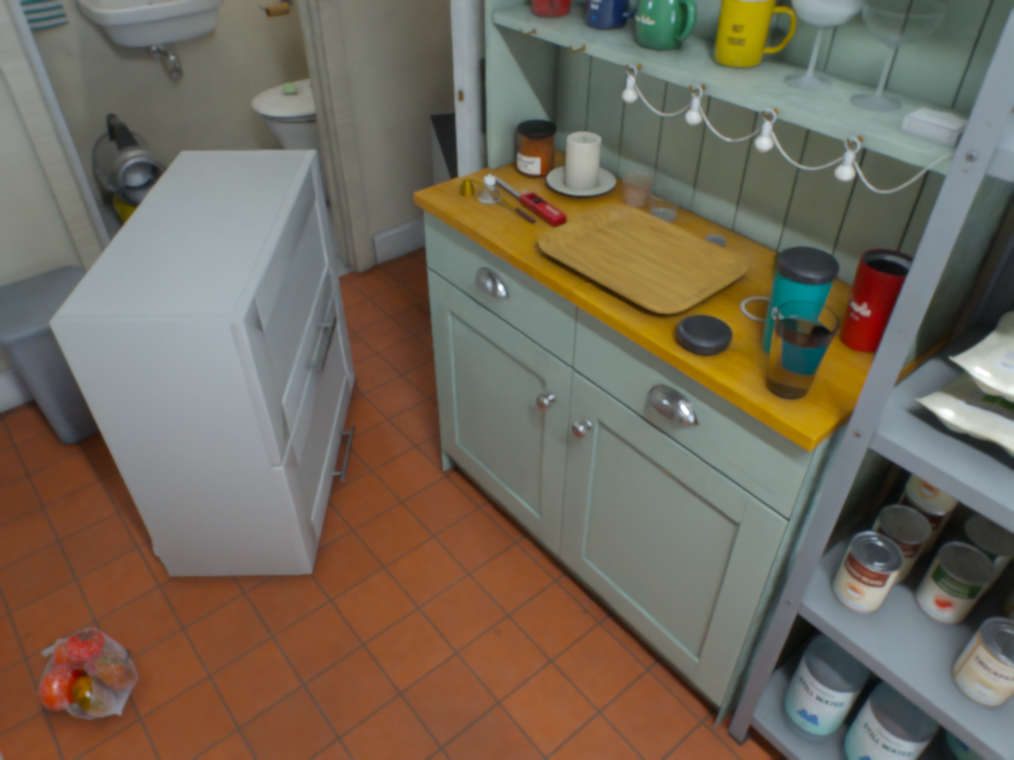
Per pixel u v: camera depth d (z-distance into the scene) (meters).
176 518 1.719
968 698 1.091
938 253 0.815
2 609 1.787
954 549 1.166
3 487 2.083
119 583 1.841
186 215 1.682
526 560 1.889
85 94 3.124
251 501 1.685
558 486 1.642
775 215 1.349
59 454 2.180
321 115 2.575
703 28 1.307
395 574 1.859
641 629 1.618
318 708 1.599
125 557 1.901
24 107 1.958
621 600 1.633
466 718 1.582
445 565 1.879
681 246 1.382
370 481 2.095
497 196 1.501
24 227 2.112
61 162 2.076
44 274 2.144
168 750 1.533
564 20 1.400
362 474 2.116
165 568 1.875
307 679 1.649
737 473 1.180
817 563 1.150
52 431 2.254
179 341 1.400
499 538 1.942
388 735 1.555
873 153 1.166
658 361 1.216
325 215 2.043
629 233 1.426
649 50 1.259
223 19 3.320
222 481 1.642
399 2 2.495
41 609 1.786
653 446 1.320
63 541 1.940
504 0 1.456
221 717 1.585
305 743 1.543
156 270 1.505
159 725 1.573
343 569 1.871
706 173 1.429
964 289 1.118
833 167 1.226
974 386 0.960
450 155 2.403
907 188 1.148
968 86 1.027
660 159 1.503
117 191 2.924
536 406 1.591
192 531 1.749
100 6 2.901
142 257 1.543
